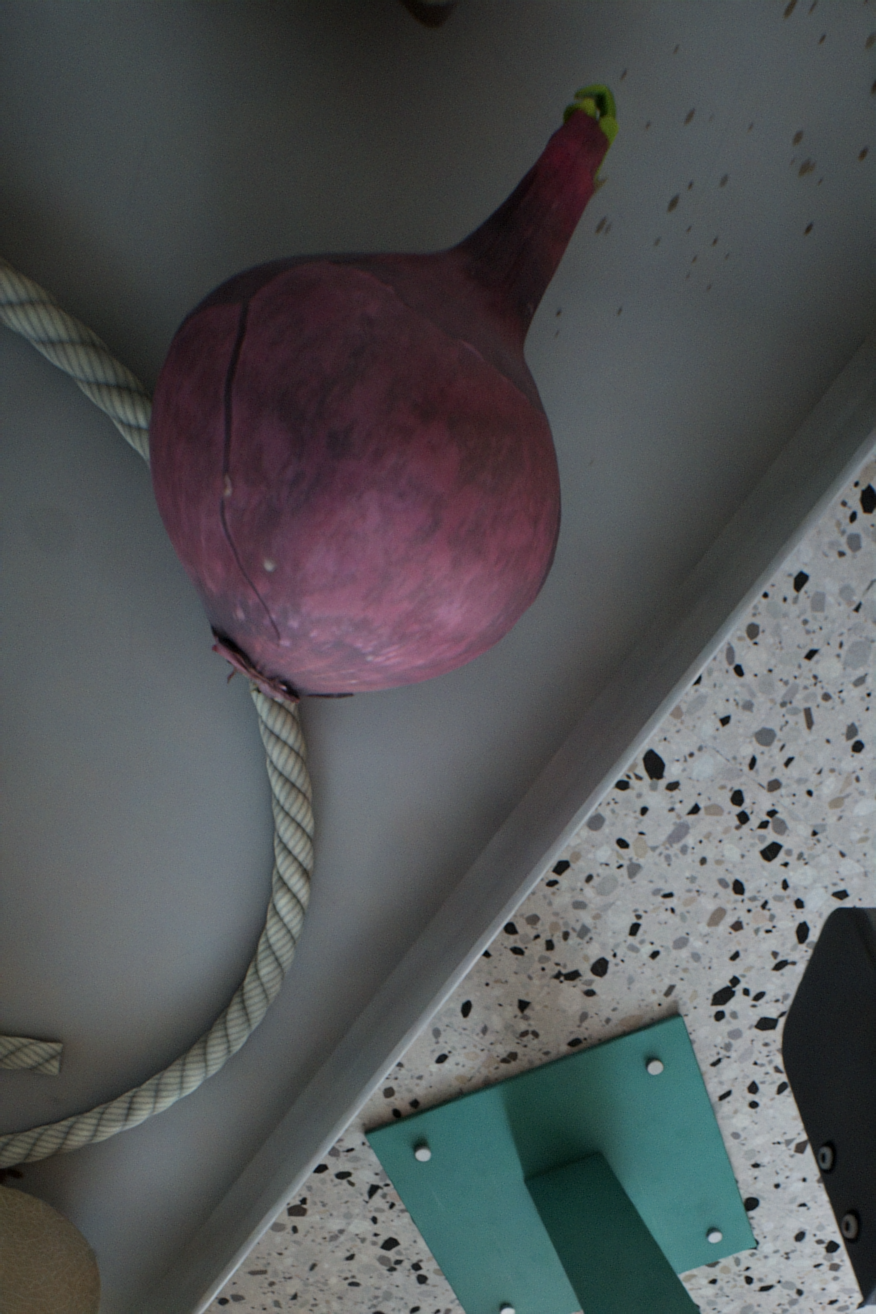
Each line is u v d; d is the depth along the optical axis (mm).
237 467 173
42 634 234
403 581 182
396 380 166
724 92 203
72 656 237
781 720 1072
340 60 193
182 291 207
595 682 257
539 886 1126
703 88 202
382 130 199
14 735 244
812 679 1055
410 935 284
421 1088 1236
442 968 275
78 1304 273
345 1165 1276
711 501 240
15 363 208
